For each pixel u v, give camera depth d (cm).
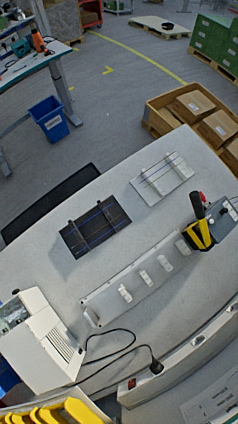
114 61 199.7
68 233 55.5
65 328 51.0
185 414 22.0
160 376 34.1
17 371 33.3
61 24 164.8
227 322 37.1
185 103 143.0
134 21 221.4
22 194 158.0
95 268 56.9
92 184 62.8
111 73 192.6
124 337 51.9
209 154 65.1
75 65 199.8
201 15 130.6
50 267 57.0
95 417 28.1
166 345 50.9
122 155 164.3
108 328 52.7
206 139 152.1
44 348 35.3
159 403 29.5
